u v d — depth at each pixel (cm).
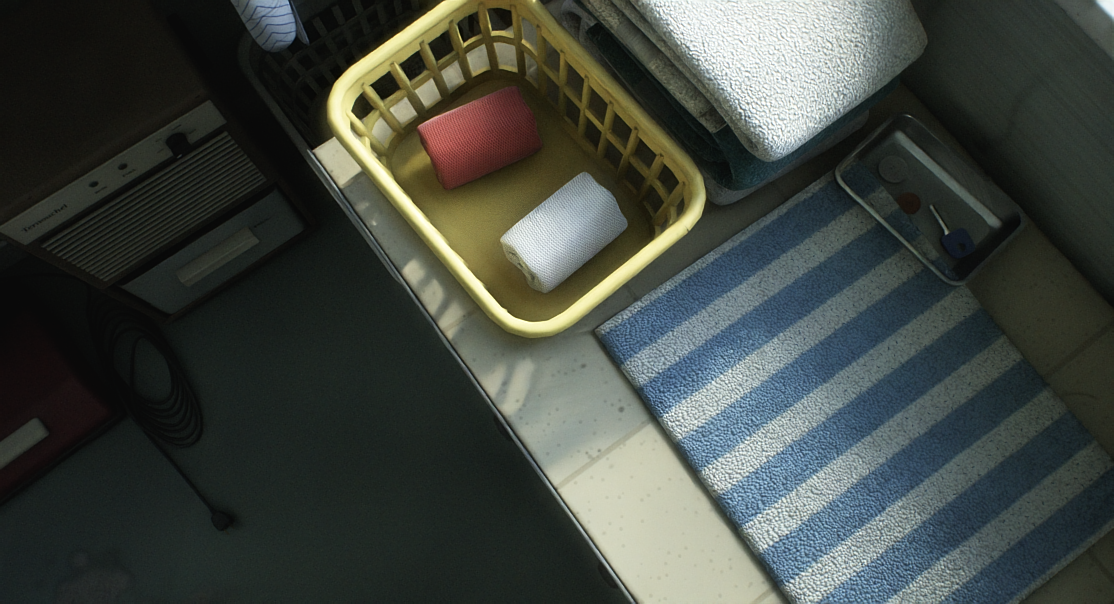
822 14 57.7
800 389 65.6
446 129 66.0
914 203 69.9
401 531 150.0
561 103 69.3
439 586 147.7
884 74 59.7
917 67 73.0
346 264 162.3
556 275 64.6
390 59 63.5
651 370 66.2
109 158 108.6
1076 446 64.5
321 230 164.1
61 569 148.6
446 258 58.5
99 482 152.3
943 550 62.6
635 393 66.6
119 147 108.3
